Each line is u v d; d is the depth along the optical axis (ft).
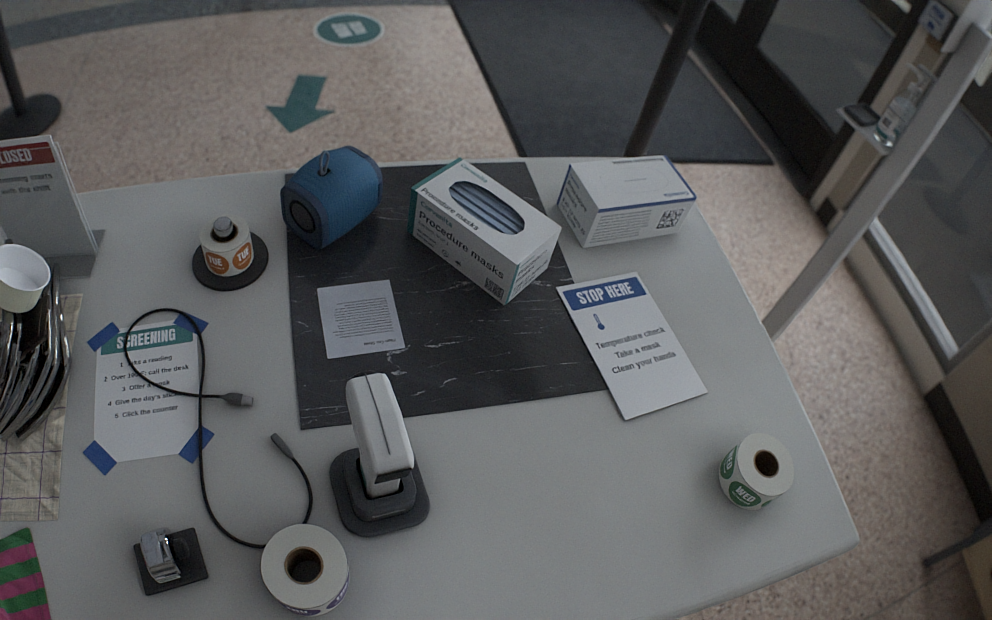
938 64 5.350
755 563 2.267
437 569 2.092
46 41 7.563
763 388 2.782
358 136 7.018
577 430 2.503
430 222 2.796
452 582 2.073
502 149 7.274
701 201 7.379
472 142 7.262
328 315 2.615
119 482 2.040
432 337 2.640
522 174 3.338
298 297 2.644
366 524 2.115
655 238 3.235
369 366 2.510
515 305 2.810
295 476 2.198
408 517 2.156
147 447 2.141
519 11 9.506
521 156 7.234
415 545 2.130
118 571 1.855
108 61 7.359
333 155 2.712
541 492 2.324
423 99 7.630
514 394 2.546
